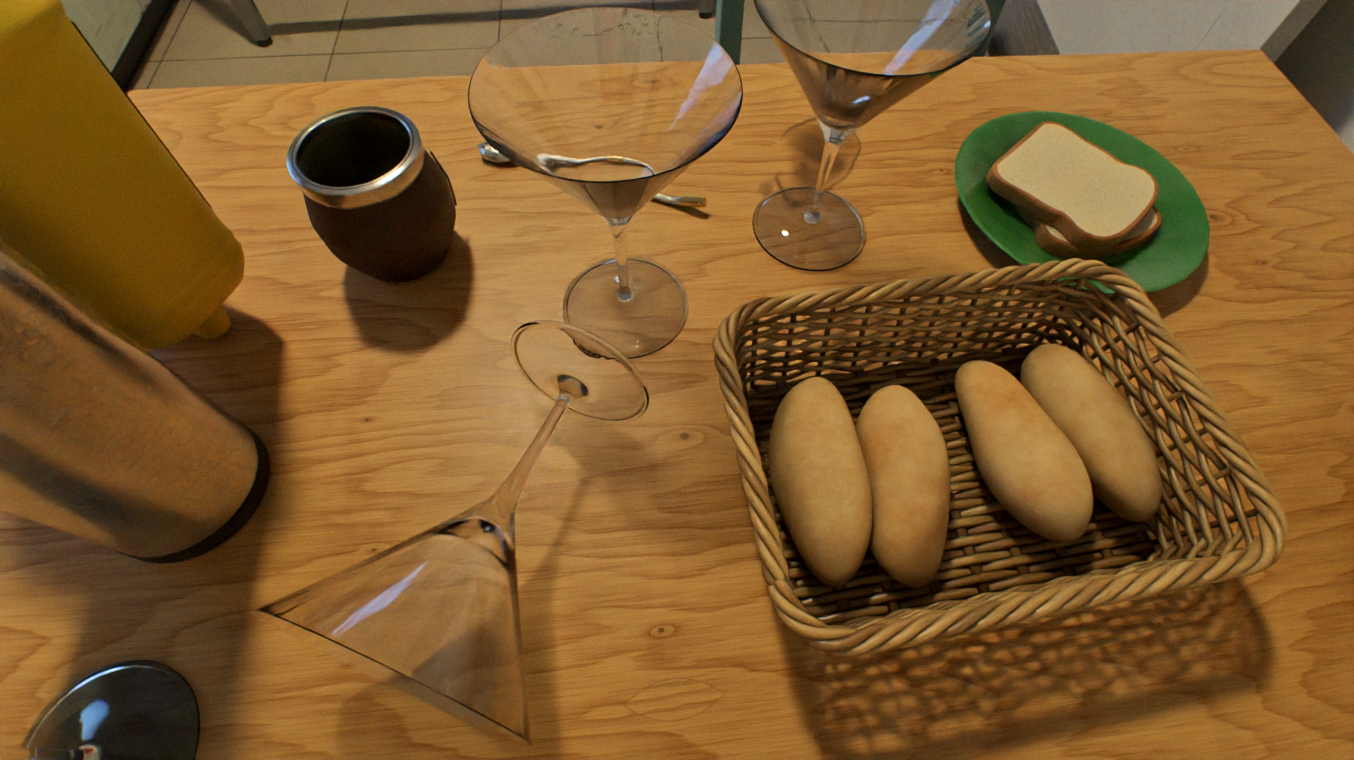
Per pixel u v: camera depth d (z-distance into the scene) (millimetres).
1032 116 529
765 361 421
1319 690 330
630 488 374
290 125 520
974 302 386
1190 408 414
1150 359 361
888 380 410
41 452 242
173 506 306
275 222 467
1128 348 376
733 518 367
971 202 476
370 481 371
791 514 330
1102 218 455
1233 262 480
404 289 441
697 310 440
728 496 374
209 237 350
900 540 326
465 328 426
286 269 446
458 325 427
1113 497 345
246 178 489
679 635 334
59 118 258
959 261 471
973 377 377
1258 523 305
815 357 395
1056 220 460
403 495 367
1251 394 421
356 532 355
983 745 313
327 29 1811
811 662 330
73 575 338
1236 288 467
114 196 292
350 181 435
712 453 387
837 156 522
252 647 324
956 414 398
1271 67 610
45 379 233
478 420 393
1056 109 565
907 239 480
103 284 307
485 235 468
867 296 362
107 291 311
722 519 367
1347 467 396
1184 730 319
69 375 241
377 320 427
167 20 1809
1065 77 589
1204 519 334
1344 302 464
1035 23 1579
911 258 471
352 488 368
